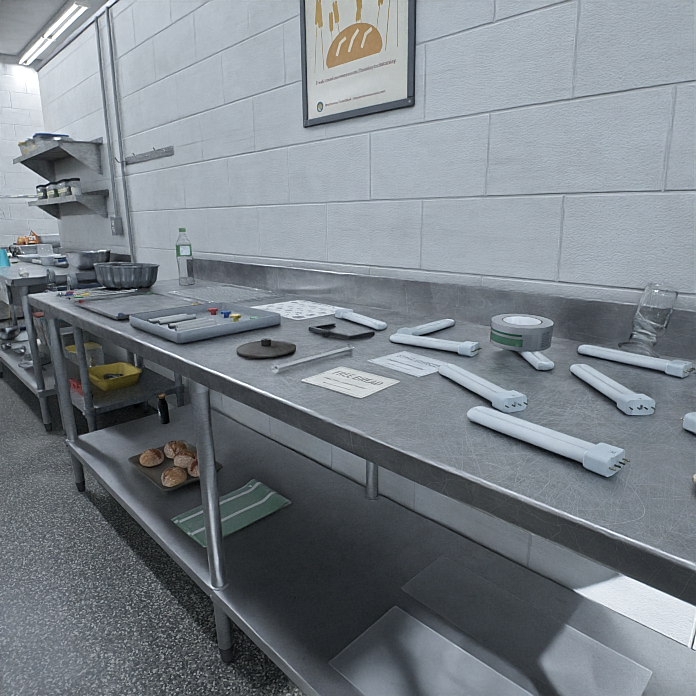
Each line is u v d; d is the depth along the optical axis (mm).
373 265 1580
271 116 1799
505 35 1143
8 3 4652
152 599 1548
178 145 2319
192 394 1122
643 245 1024
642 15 943
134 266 1964
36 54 5883
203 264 2297
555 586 1247
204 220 2273
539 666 1020
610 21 985
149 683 1258
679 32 907
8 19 5031
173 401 2913
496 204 1243
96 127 2997
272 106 1785
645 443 621
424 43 1299
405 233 1465
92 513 2010
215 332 1196
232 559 1366
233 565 1342
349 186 1590
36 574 1653
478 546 1409
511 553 1408
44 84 3573
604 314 1080
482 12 1171
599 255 1091
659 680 976
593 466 548
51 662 1314
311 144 1678
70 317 1561
